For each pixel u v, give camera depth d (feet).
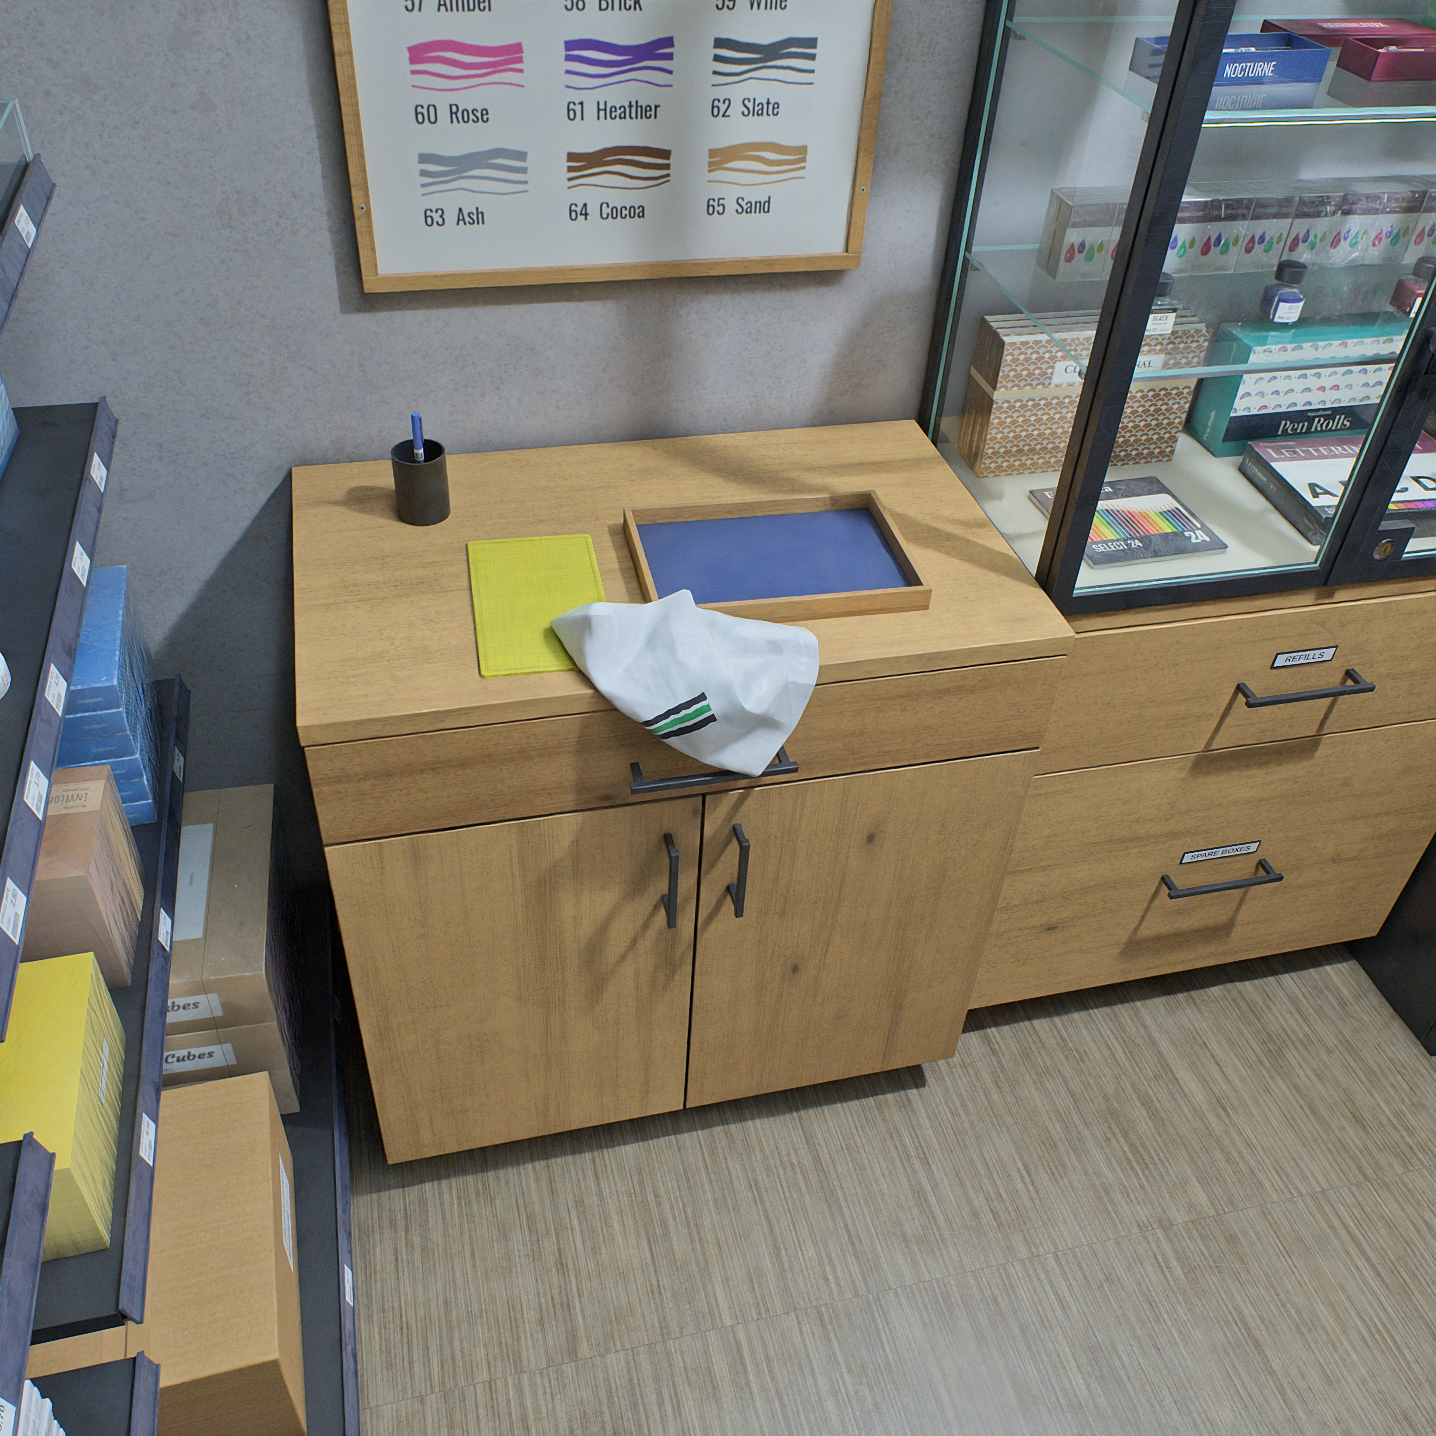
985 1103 6.767
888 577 5.069
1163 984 7.418
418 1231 6.094
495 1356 5.680
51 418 4.897
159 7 4.395
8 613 3.980
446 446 5.671
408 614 4.788
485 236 5.088
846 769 5.062
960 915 5.846
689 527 5.273
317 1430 4.899
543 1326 5.788
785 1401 5.596
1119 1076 6.933
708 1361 5.708
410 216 4.973
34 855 3.344
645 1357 5.708
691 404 5.828
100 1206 3.838
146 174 4.708
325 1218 5.533
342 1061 6.211
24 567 4.166
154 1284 4.626
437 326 5.323
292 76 4.621
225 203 4.834
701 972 5.656
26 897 3.238
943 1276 6.051
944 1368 5.733
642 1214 6.212
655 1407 5.552
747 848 5.008
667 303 5.498
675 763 4.821
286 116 4.698
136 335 5.058
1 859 3.227
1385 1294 6.087
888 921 5.746
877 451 5.888
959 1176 6.443
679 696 4.513
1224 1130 6.713
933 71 5.151
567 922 5.238
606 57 4.782
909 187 5.431
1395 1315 6.013
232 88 4.600
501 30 4.642
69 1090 3.769
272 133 4.722
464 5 4.564
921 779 5.204
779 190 5.253
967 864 5.624
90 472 4.587
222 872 5.663
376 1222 6.118
